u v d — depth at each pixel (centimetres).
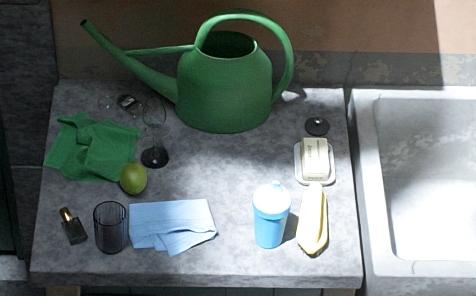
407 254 275.5
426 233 280.2
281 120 262.4
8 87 266.6
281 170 252.0
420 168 286.8
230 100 251.0
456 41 262.7
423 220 282.9
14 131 277.5
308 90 269.4
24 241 308.8
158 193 246.0
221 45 258.0
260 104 255.4
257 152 255.3
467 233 281.0
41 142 280.5
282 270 233.6
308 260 235.7
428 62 267.3
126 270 231.9
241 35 251.7
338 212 244.7
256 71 249.1
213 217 242.2
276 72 268.8
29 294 323.6
